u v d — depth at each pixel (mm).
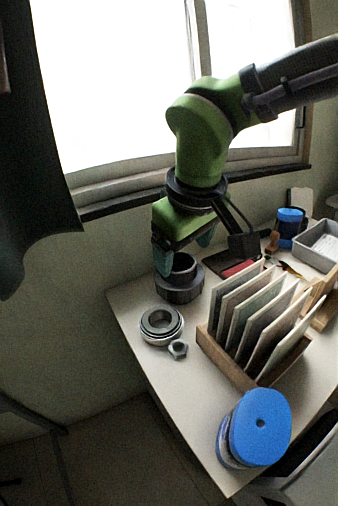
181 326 338
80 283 435
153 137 446
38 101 202
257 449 113
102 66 315
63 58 272
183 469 543
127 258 469
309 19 372
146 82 372
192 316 381
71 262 403
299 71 80
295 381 239
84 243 400
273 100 103
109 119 380
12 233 245
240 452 115
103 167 416
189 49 366
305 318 186
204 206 199
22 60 168
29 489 424
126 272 486
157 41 329
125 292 457
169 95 411
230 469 158
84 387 616
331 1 347
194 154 162
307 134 646
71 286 426
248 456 110
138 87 371
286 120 593
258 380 219
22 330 405
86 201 392
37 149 246
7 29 140
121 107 378
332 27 422
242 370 231
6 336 388
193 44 346
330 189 946
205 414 226
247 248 171
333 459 116
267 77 94
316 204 904
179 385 268
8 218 243
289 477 128
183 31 336
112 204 378
